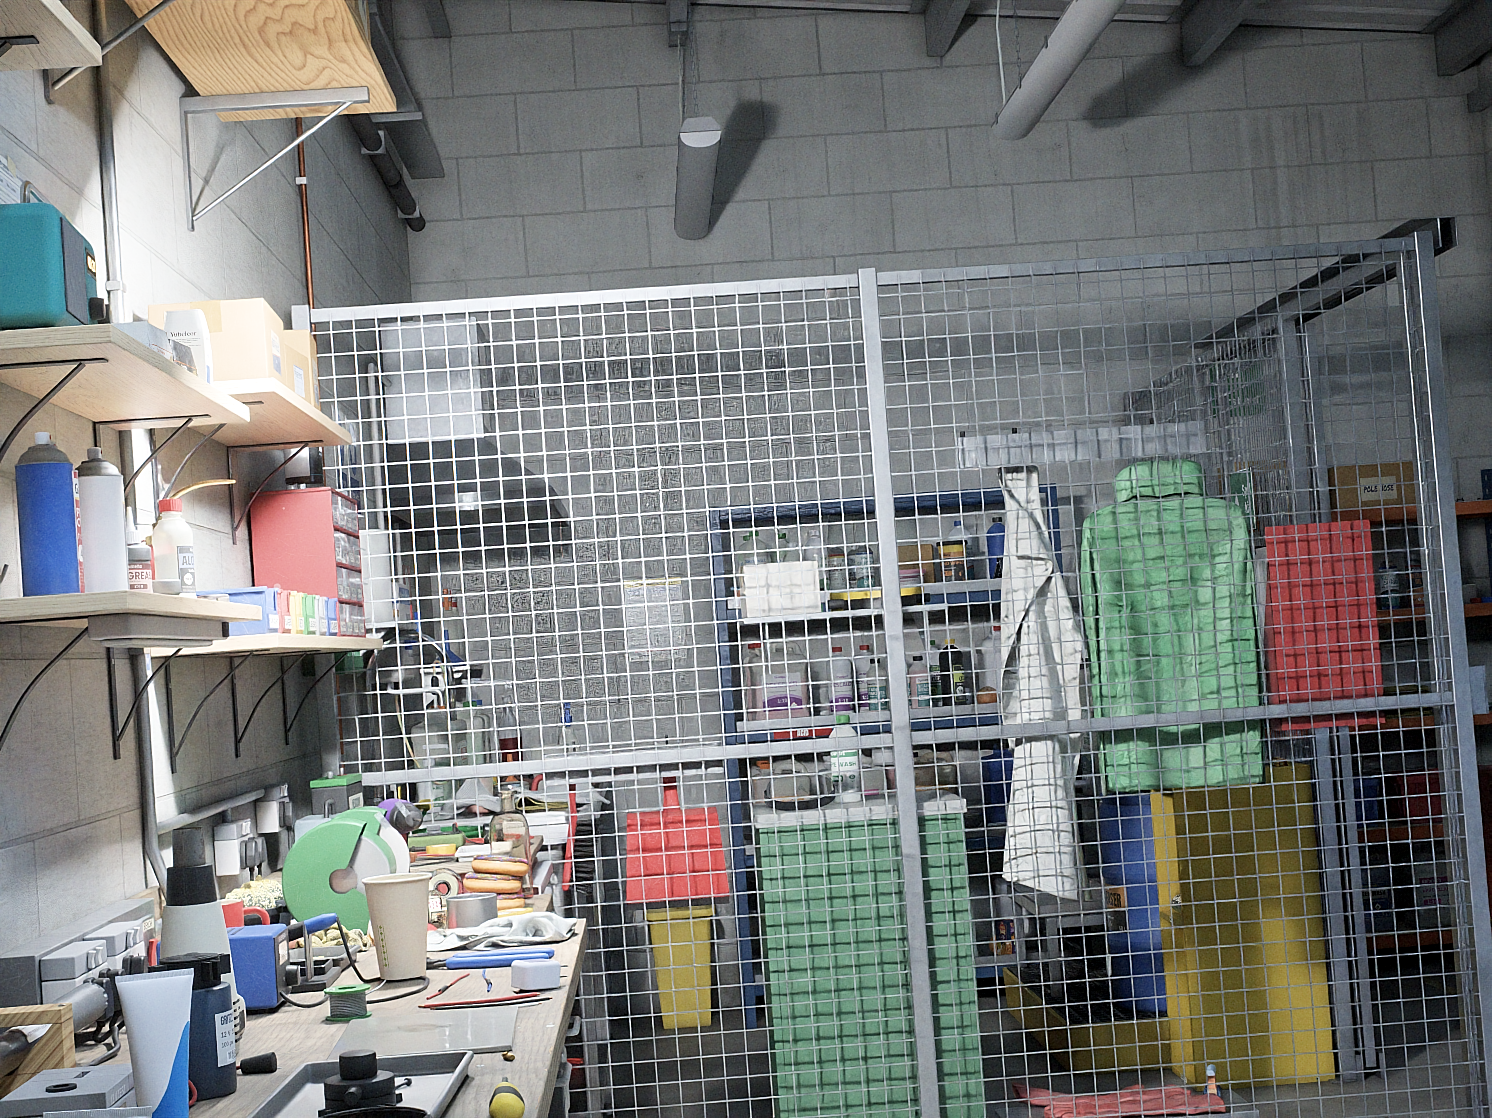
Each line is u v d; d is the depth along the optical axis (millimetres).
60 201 3139
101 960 2605
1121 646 5067
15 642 2762
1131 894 6540
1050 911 6941
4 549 2743
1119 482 5096
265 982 2676
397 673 6019
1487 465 8295
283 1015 2656
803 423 8193
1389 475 7951
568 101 8204
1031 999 7006
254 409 3720
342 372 6059
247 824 3963
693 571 8155
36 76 3057
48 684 2899
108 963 2700
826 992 4980
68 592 2550
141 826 3357
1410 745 8241
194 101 4048
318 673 4914
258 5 3533
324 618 4135
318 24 3660
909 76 8261
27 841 2752
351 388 6228
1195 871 6114
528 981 2687
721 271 8203
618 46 8220
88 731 3085
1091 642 5062
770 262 8212
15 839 2702
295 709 4867
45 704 2878
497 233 8174
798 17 8252
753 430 8185
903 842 4954
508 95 8196
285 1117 2016
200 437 4025
